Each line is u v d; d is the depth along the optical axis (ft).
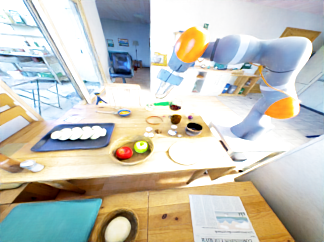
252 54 1.507
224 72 9.065
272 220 2.008
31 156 1.790
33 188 2.366
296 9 7.596
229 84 11.064
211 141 2.430
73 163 1.747
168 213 1.973
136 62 19.809
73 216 1.769
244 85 11.085
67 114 2.855
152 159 1.924
